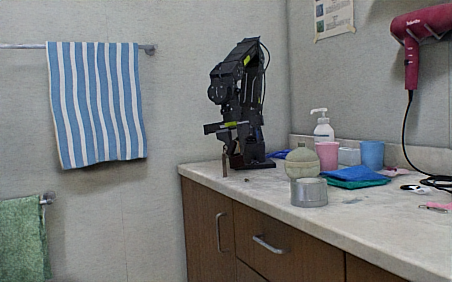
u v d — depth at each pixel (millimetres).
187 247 1526
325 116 1510
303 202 825
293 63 1672
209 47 1554
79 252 1399
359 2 1300
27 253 1241
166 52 1485
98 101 1318
